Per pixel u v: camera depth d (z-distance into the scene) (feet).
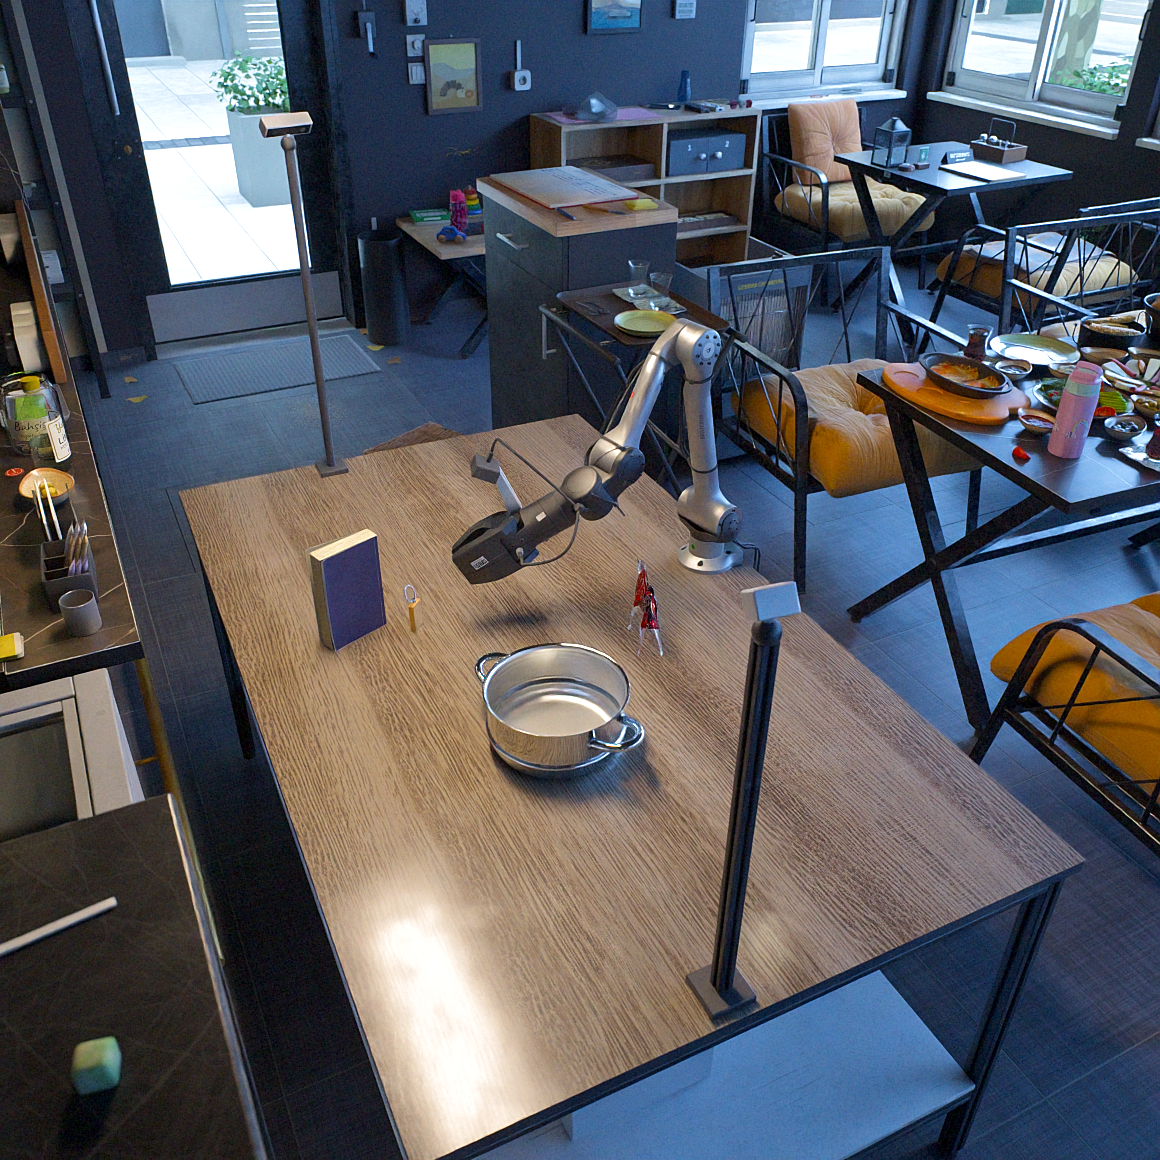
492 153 16.258
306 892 7.371
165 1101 1.858
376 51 14.799
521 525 5.646
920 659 9.668
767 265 11.033
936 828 4.717
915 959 6.959
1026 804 8.148
